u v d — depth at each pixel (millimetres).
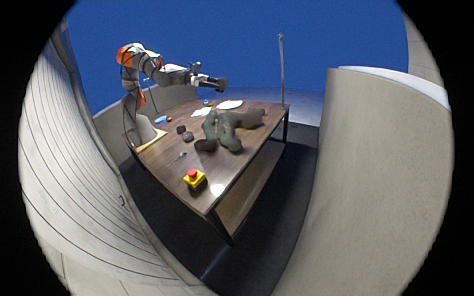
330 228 327
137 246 570
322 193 664
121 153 2064
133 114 785
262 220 1028
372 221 126
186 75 574
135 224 911
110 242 327
